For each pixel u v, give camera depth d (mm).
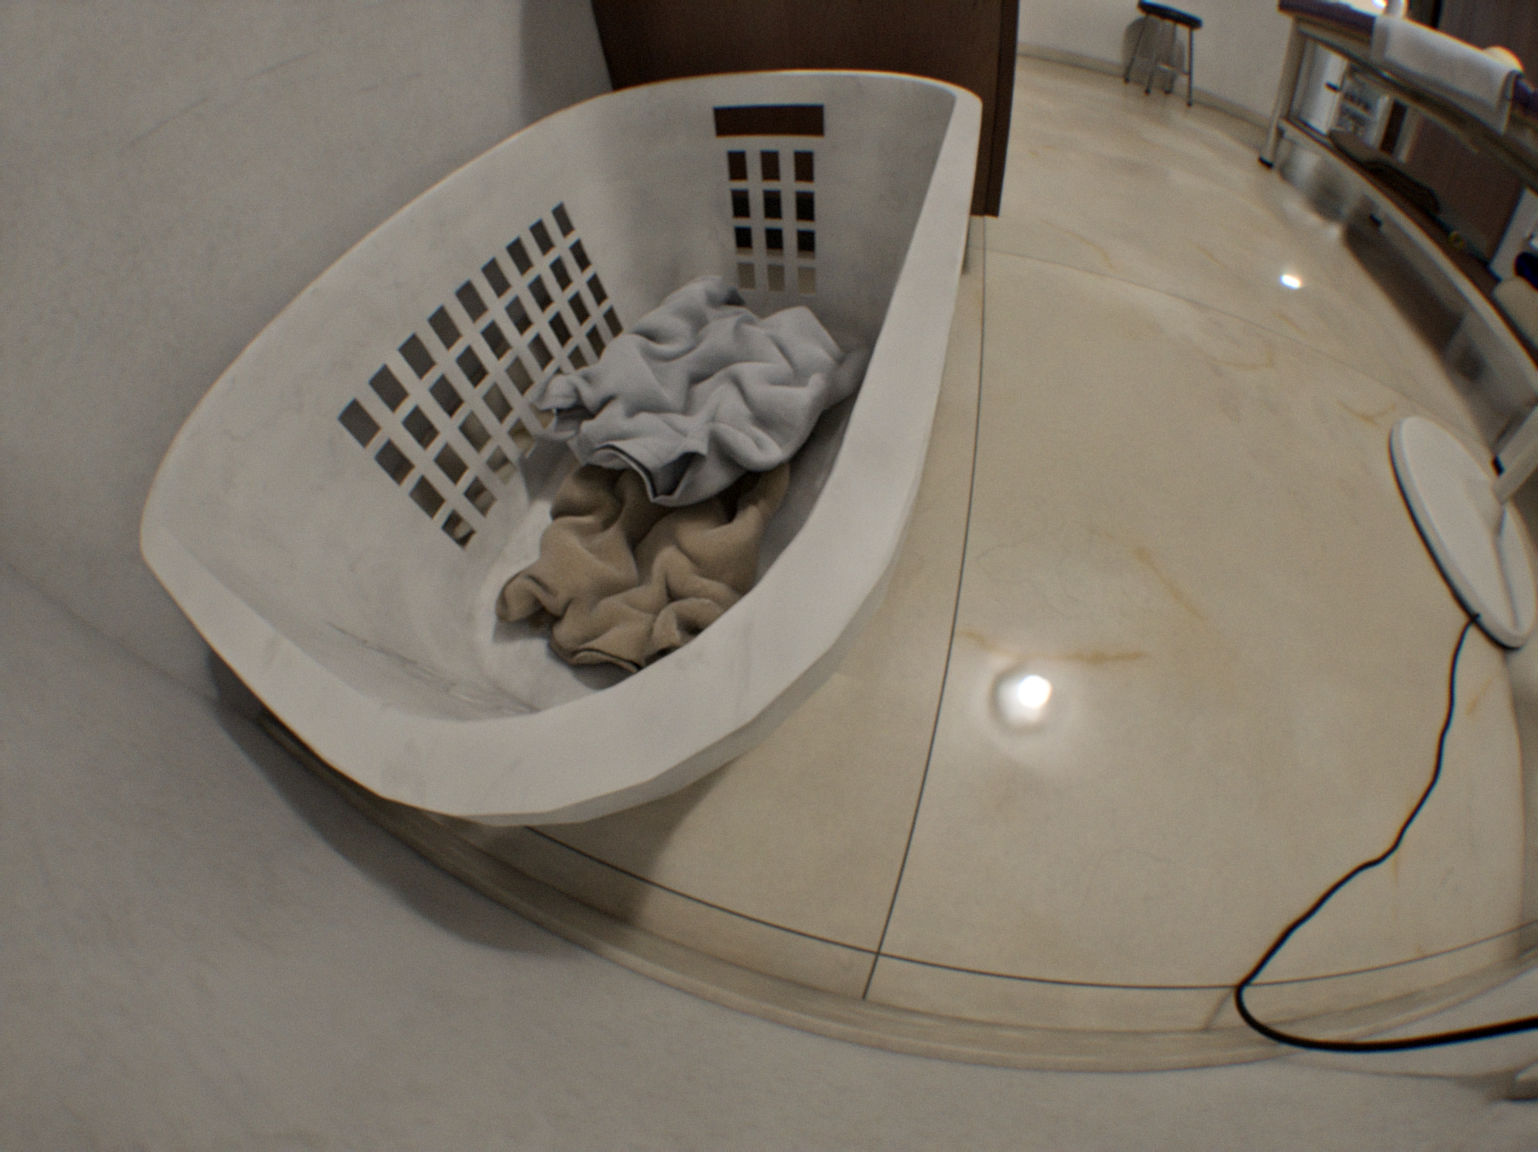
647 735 91
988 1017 239
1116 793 298
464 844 311
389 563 346
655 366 427
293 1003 65
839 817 321
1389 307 586
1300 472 406
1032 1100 129
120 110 91
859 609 101
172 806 102
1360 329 539
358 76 243
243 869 105
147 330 179
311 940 96
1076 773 311
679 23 435
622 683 96
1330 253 696
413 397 347
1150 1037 191
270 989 64
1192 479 419
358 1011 79
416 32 265
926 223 175
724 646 98
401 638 320
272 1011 58
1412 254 792
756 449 370
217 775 157
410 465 431
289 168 233
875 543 106
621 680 383
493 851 326
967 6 343
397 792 88
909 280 154
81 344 135
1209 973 216
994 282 604
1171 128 1147
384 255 293
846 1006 232
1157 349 518
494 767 90
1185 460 431
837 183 443
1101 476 432
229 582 135
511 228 388
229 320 237
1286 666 313
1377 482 383
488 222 365
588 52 460
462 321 371
